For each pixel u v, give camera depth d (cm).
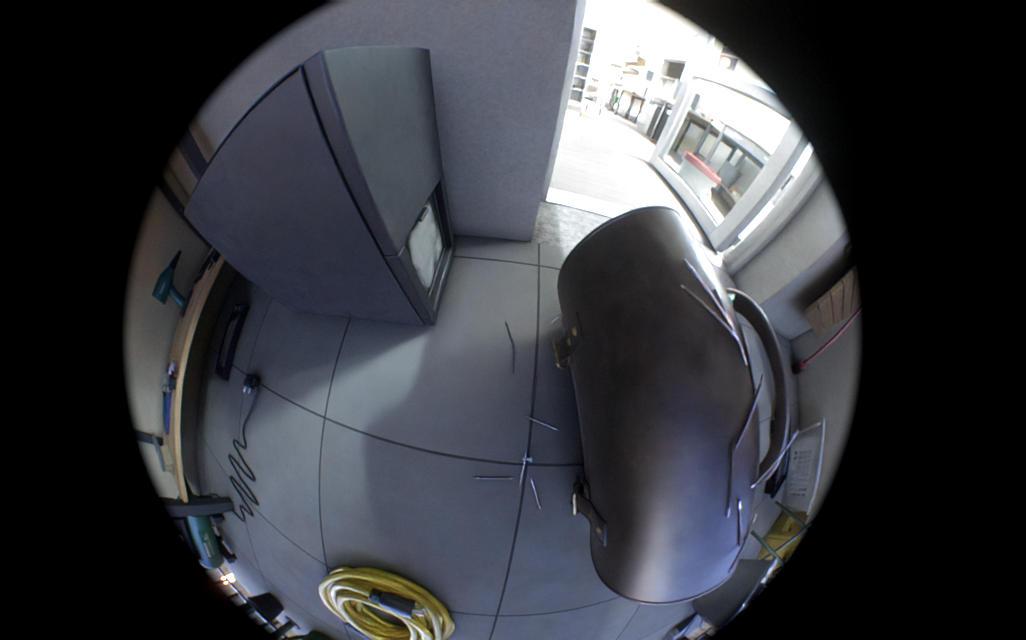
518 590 19.7
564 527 25.6
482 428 32.5
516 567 22.3
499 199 37.1
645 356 12.5
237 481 18.9
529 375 35.9
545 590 19.3
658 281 12.2
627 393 13.4
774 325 41.4
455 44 8.5
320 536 20.5
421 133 15.9
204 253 23.6
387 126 10.4
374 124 8.9
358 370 35.2
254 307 40.0
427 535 24.6
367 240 17.2
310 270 22.0
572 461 30.4
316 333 37.6
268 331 37.2
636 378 12.8
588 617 13.4
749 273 41.3
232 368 31.9
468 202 38.5
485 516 26.7
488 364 36.5
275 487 22.7
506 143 25.4
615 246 15.1
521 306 40.8
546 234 48.8
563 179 61.6
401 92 9.2
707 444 7.6
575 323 20.2
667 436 9.9
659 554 6.3
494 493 28.4
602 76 261.5
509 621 15.1
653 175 79.9
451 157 28.6
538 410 33.8
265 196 9.1
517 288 42.3
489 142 25.5
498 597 18.8
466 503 27.6
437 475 29.3
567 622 13.5
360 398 33.3
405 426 32.0
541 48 8.6
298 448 27.9
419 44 7.6
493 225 44.0
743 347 7.8
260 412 29.2
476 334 38.5
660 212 12.9
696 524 5.5
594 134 102.0
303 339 36.9
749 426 5.9
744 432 6.0
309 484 25.3
